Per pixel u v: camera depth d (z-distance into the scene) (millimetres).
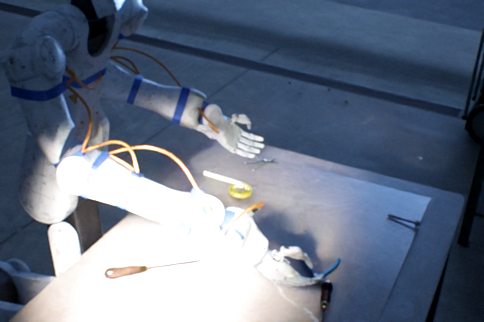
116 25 2065
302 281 1962
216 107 2463
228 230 1859
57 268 2247
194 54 5927
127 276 2094
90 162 1858
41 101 1805
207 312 1992
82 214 2198
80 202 2176
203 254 2221
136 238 2264
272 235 2345
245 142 2638
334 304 2073
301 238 2346
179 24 6538
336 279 2176
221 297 2053
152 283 2078
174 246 2243
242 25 6689
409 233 2433
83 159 1852
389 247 2349
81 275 2082
